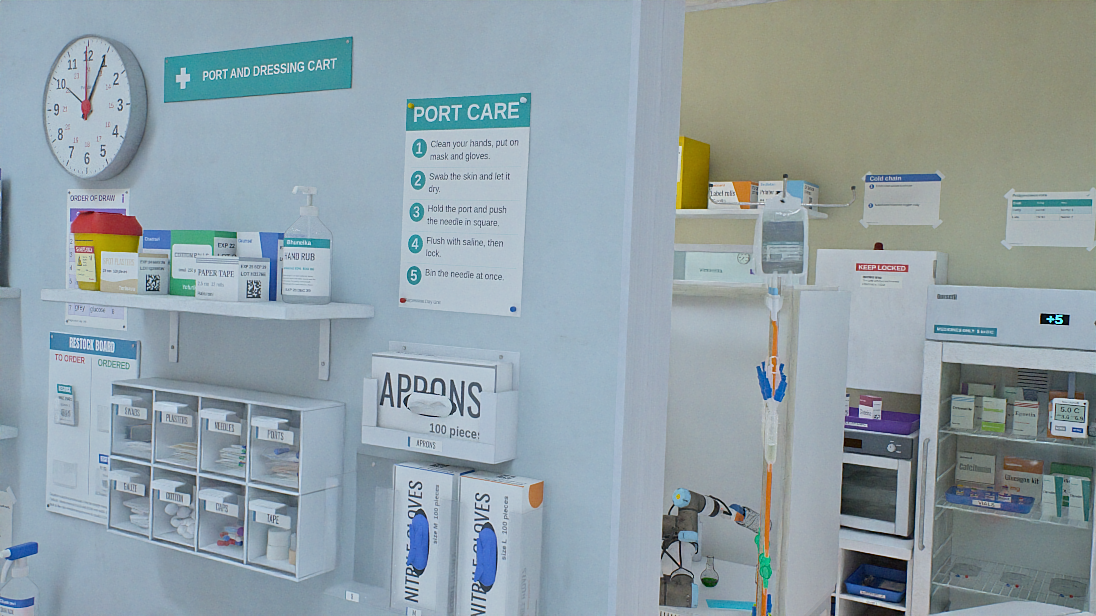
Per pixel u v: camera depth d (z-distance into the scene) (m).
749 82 4.449
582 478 1.508
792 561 3.034
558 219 1.523
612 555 1.478
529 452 1.557
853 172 4.216
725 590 3.396
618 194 1.468
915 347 3.847
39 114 2.215
